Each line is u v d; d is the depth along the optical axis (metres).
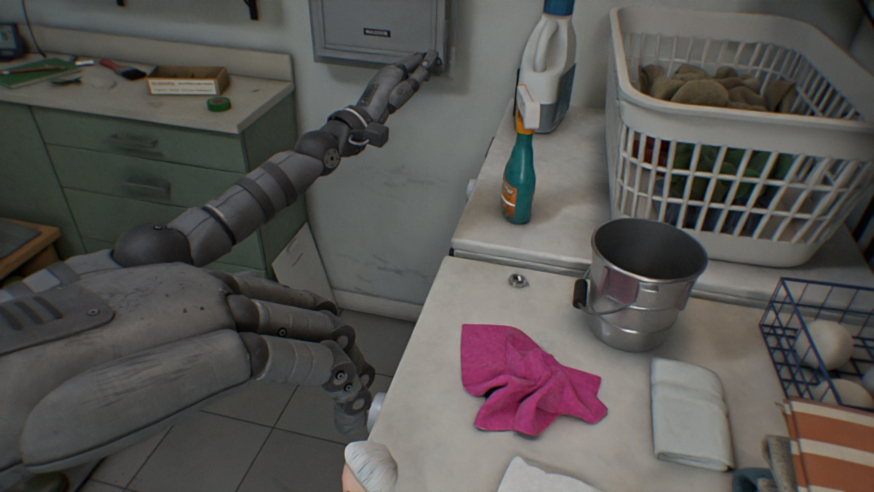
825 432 0.545
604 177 1.224
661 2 1.489
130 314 0.180
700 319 0.877
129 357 0.171
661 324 0.780
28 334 0.163
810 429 0.548
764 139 0.836
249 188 0.736
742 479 0.637
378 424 0.707
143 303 0.185
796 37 1.230
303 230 2.108
